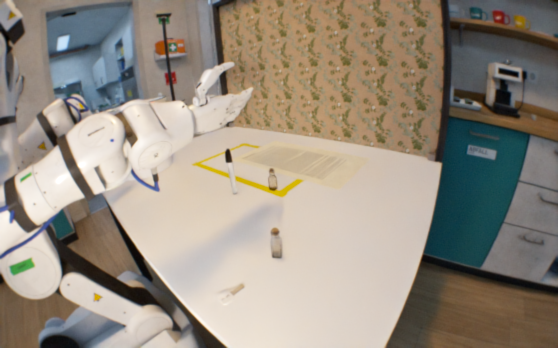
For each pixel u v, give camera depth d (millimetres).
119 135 272
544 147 511
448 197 897
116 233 1650
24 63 1111
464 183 825
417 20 616
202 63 2421
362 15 740
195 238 500
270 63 1119
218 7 1178
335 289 347
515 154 622
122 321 504
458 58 1012
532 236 616
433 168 704
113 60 4085
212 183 753
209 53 2431
